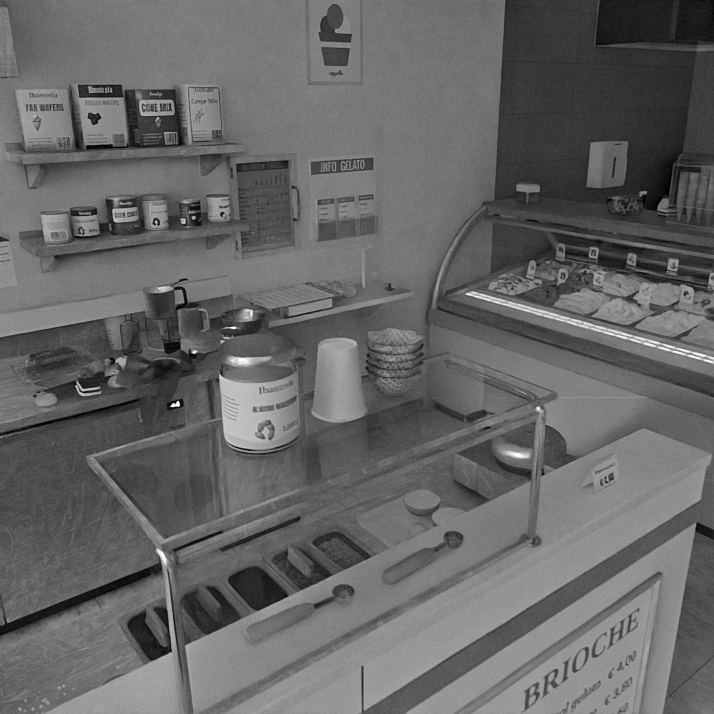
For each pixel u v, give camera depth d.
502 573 1.228
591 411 3.494
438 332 4.280
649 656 1.707
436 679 1.197
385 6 3.564
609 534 1.444
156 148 2.799
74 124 2.834
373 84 3.645
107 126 2.740
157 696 0.978
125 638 1.383
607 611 1.509
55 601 2.628
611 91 4.826
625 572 1.534
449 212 4.209
